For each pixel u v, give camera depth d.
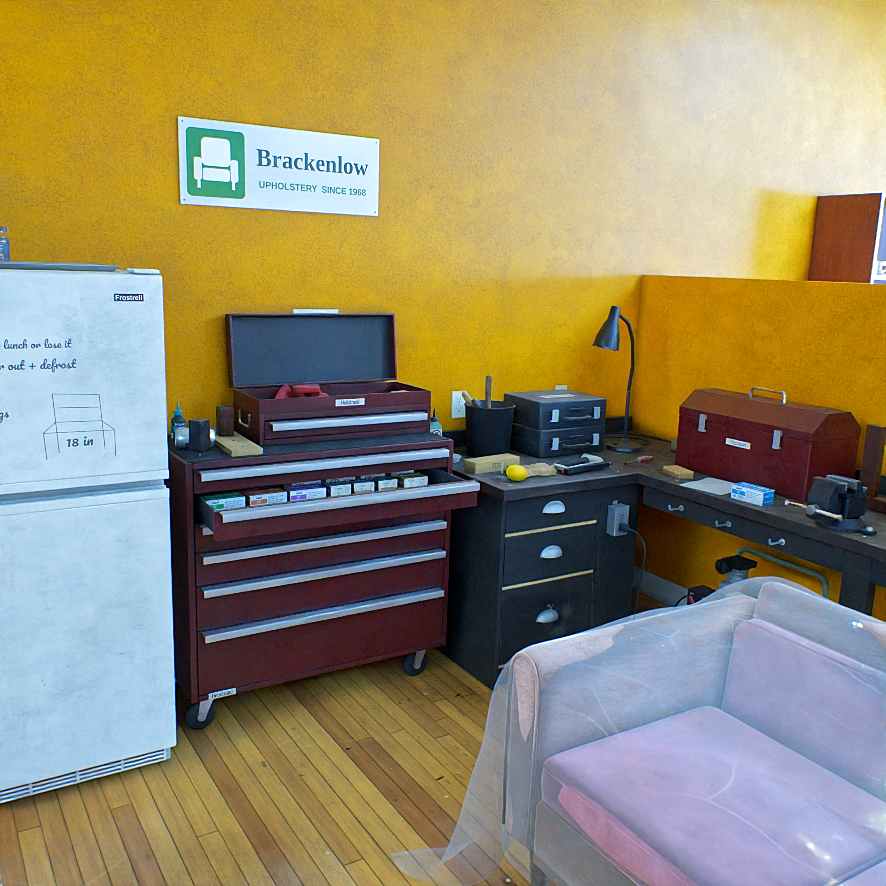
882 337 3.158
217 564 2.785
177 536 2.818
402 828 2.463
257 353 3.196
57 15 2.698
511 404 3.613
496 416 3.486
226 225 3.084
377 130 3.309
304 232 3.236
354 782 2.670
